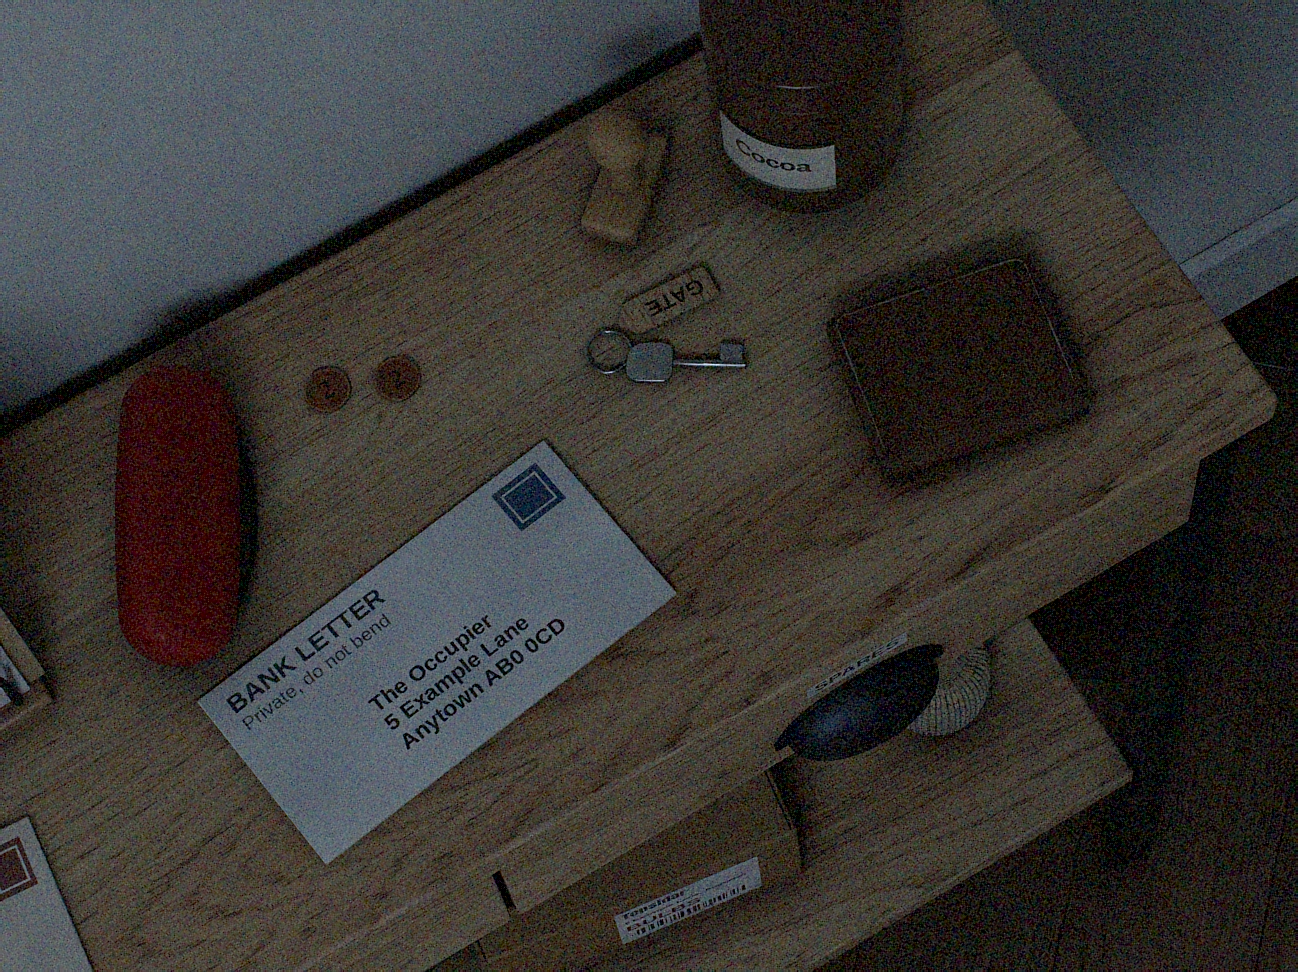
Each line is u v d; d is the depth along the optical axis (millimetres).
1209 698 2487
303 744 1655
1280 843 2441
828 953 2211
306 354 1741
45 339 1719
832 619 1662
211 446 1684
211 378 1705
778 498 1689
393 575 1686
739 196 1757
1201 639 2505
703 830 2145
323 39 1625
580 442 1710
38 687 1668
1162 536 1885
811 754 1741
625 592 1673
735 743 1712
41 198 1610
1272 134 2382
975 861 2226
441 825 1636
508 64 1737
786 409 1708
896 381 1689
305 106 1667
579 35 1752
